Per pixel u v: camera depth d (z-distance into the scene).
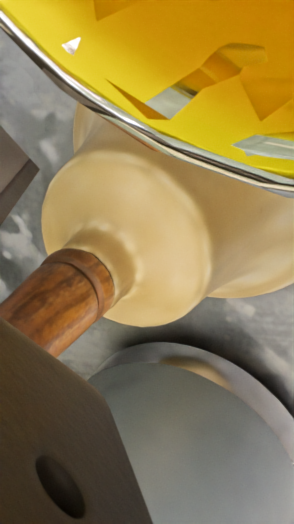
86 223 0.191
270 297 0.253
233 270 0.211
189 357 0.258
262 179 0.062
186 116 0.067
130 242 0.188
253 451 0.239
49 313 0.165
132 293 0.195
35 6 0.068
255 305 0.256
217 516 0.220
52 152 0.264
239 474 0.232
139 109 0.066
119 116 0.065
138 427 0.232
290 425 0.256
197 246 0.190
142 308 0.201
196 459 0.227
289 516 0.245
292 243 0.224
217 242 0.194
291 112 0.071
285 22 0.083
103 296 0.179
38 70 0.253
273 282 0.240
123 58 0.070
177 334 0.275
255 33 0.081
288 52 0.080
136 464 0.221
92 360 0.297
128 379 0.252
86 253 0.180
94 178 0.192
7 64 0.257
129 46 0.072
